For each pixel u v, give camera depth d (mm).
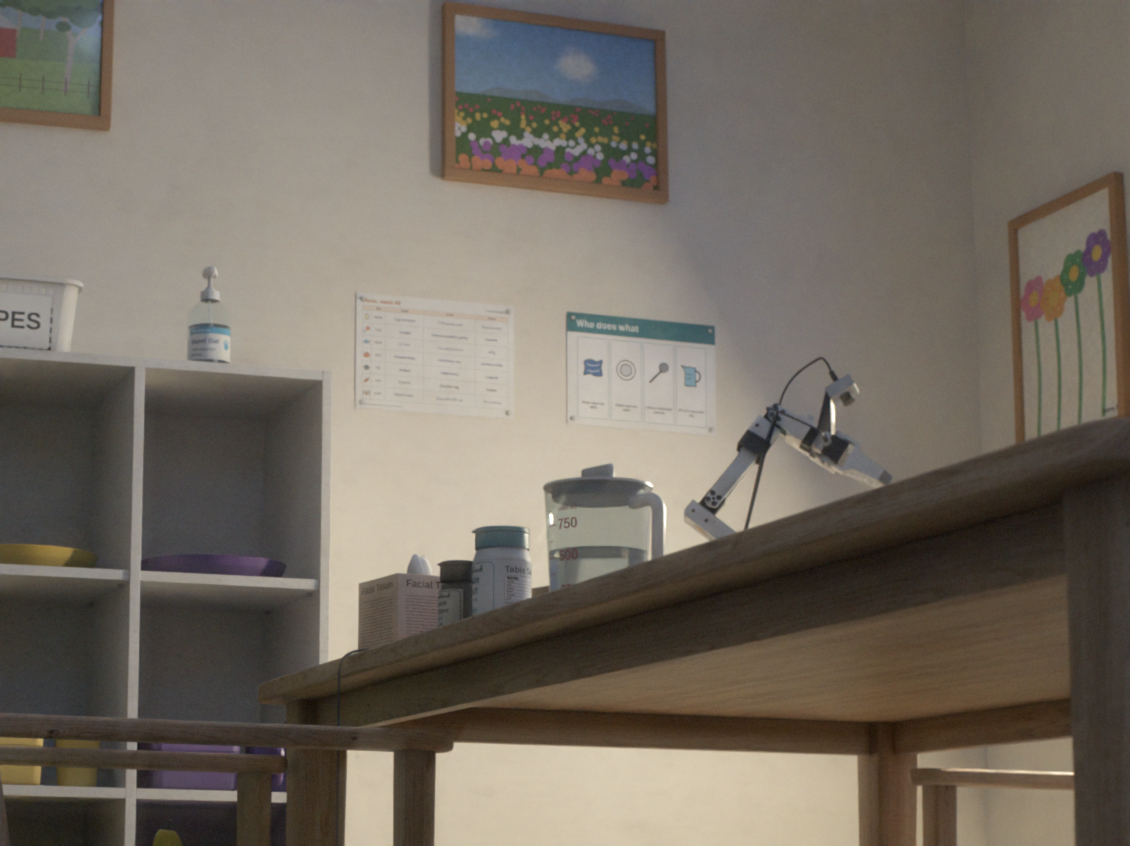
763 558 1586
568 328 4101
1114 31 3890
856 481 4228
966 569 1424
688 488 4138
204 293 3680
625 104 4156
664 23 4205
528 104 4106
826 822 4156
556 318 4098
